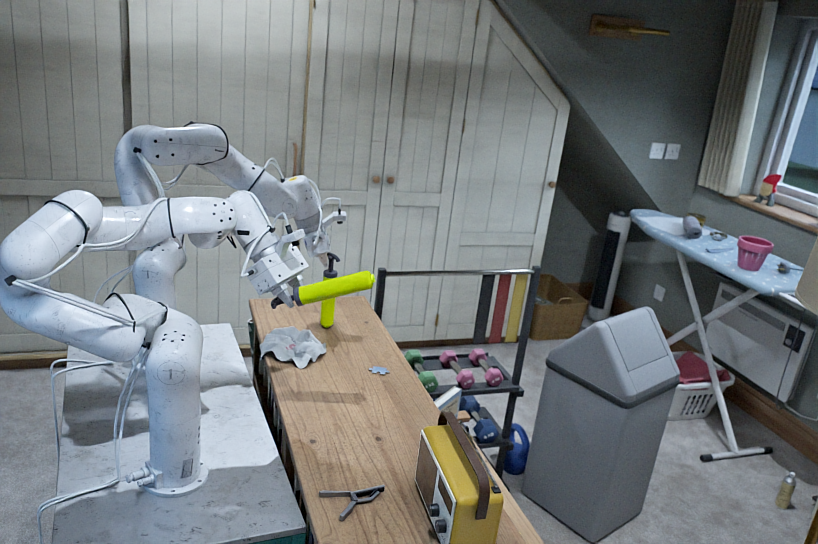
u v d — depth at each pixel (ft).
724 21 12.186
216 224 4.436
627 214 15.289
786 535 9.196
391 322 12.612
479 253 12.647
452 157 11.755
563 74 11.610
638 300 14.983
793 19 11.636
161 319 4.431
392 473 4.702
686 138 12.854
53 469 8.880
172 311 4.469
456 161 11.805
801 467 10.746
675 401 11.398
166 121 10.248
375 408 5.439
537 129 12.081
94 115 10.005
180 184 10.644
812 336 10.356
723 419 10.968
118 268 10.916
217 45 10.080
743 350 11.945
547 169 12.409
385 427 5.207
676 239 11.185
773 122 12.278
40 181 10.084
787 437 11.377
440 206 12.025
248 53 10.250
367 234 11.796
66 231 3.880
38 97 9.702
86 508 4.226
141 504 4.308
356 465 4.742
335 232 11.630
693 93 12.538
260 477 4.668
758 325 11.635
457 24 10.967
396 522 4.258
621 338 8.126
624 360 8.010
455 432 4.220
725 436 11.361
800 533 9.265
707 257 10.433
